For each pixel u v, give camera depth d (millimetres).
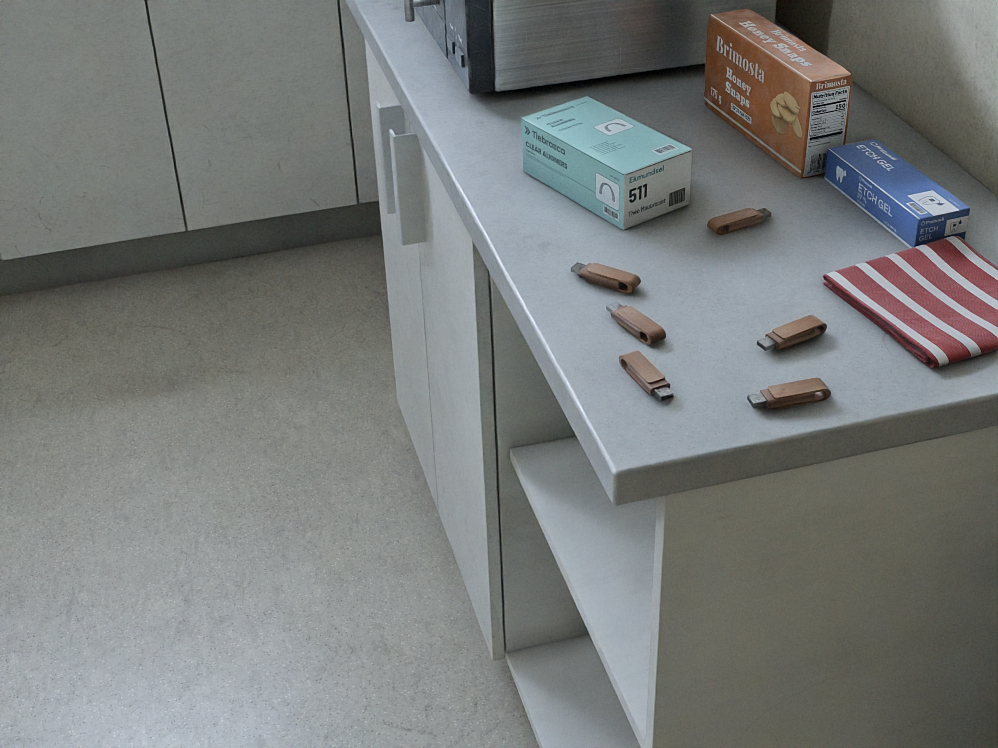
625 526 1578
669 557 1104
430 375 2003
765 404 1088
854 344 1162
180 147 2872
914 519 1160
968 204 1362
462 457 1853
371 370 2735
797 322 1170
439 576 2238
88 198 2879
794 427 1070
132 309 2958
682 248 1306
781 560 1143
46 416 2642
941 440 1115
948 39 1417
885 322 1170
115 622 2173
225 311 2938
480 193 1413
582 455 1689
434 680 2052
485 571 1836
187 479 2468
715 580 1134
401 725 1982
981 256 1255
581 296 1241
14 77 2697
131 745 1965
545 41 1573
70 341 2861
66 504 2420
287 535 2334
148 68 2761
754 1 1616
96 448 2553
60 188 2850
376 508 2385
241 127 2884
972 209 1353
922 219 1268
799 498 1107
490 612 1860
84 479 2477
